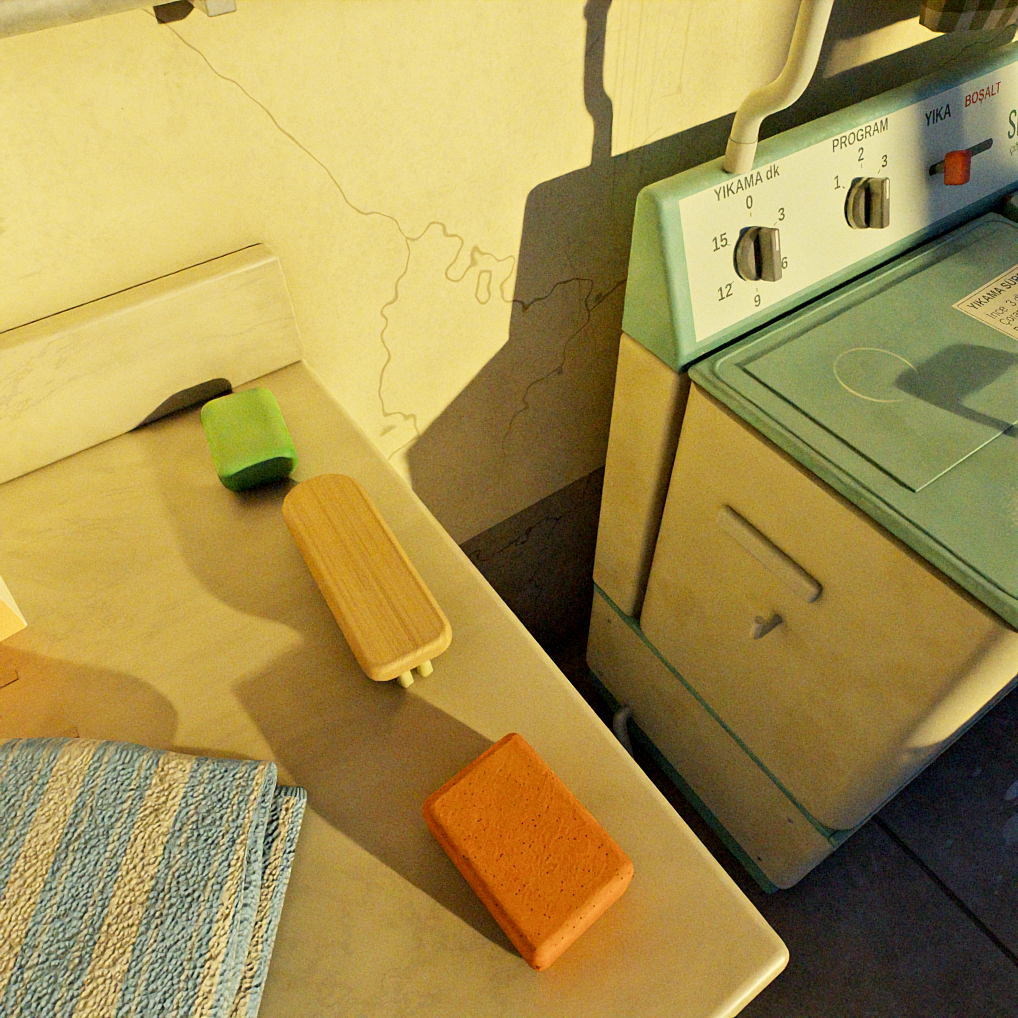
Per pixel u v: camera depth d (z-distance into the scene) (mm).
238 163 534
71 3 394
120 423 581
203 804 372
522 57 609
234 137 522
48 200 482
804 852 930
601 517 973
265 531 527
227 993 322
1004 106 820
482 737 430
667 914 372
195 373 591
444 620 438
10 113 443
